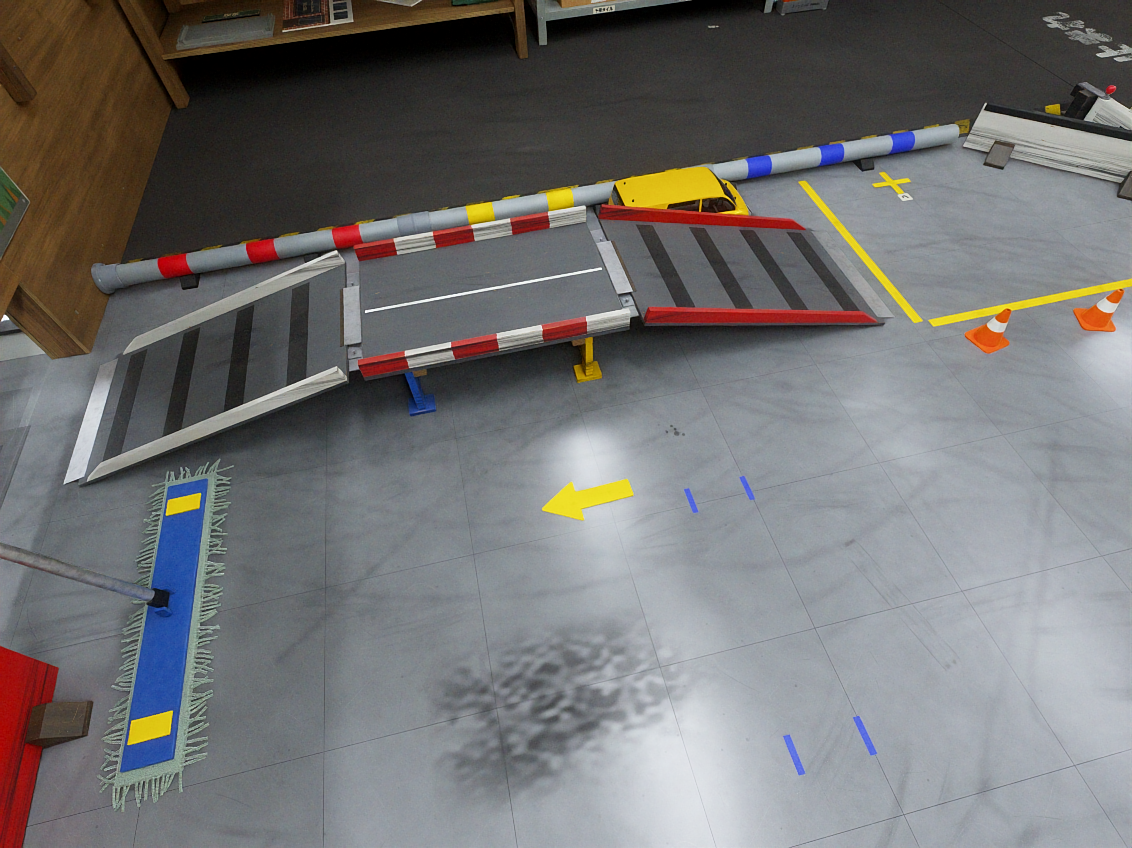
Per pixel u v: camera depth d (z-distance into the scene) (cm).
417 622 116.5
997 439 135.4
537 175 205.7
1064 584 115.5
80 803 100.8
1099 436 134.8
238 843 96.6
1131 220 178.4
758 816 95.8
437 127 227.6
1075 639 109.5
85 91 187.1
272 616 118.4
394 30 282.1
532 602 117.9
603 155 211.3
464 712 106.6
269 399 129.3
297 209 199.8
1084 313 155.5
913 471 131.5
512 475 135.2
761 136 214.3
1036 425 137.2
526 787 99.5
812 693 106.1
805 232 178.3
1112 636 109.6
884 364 149.8
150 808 100.0
